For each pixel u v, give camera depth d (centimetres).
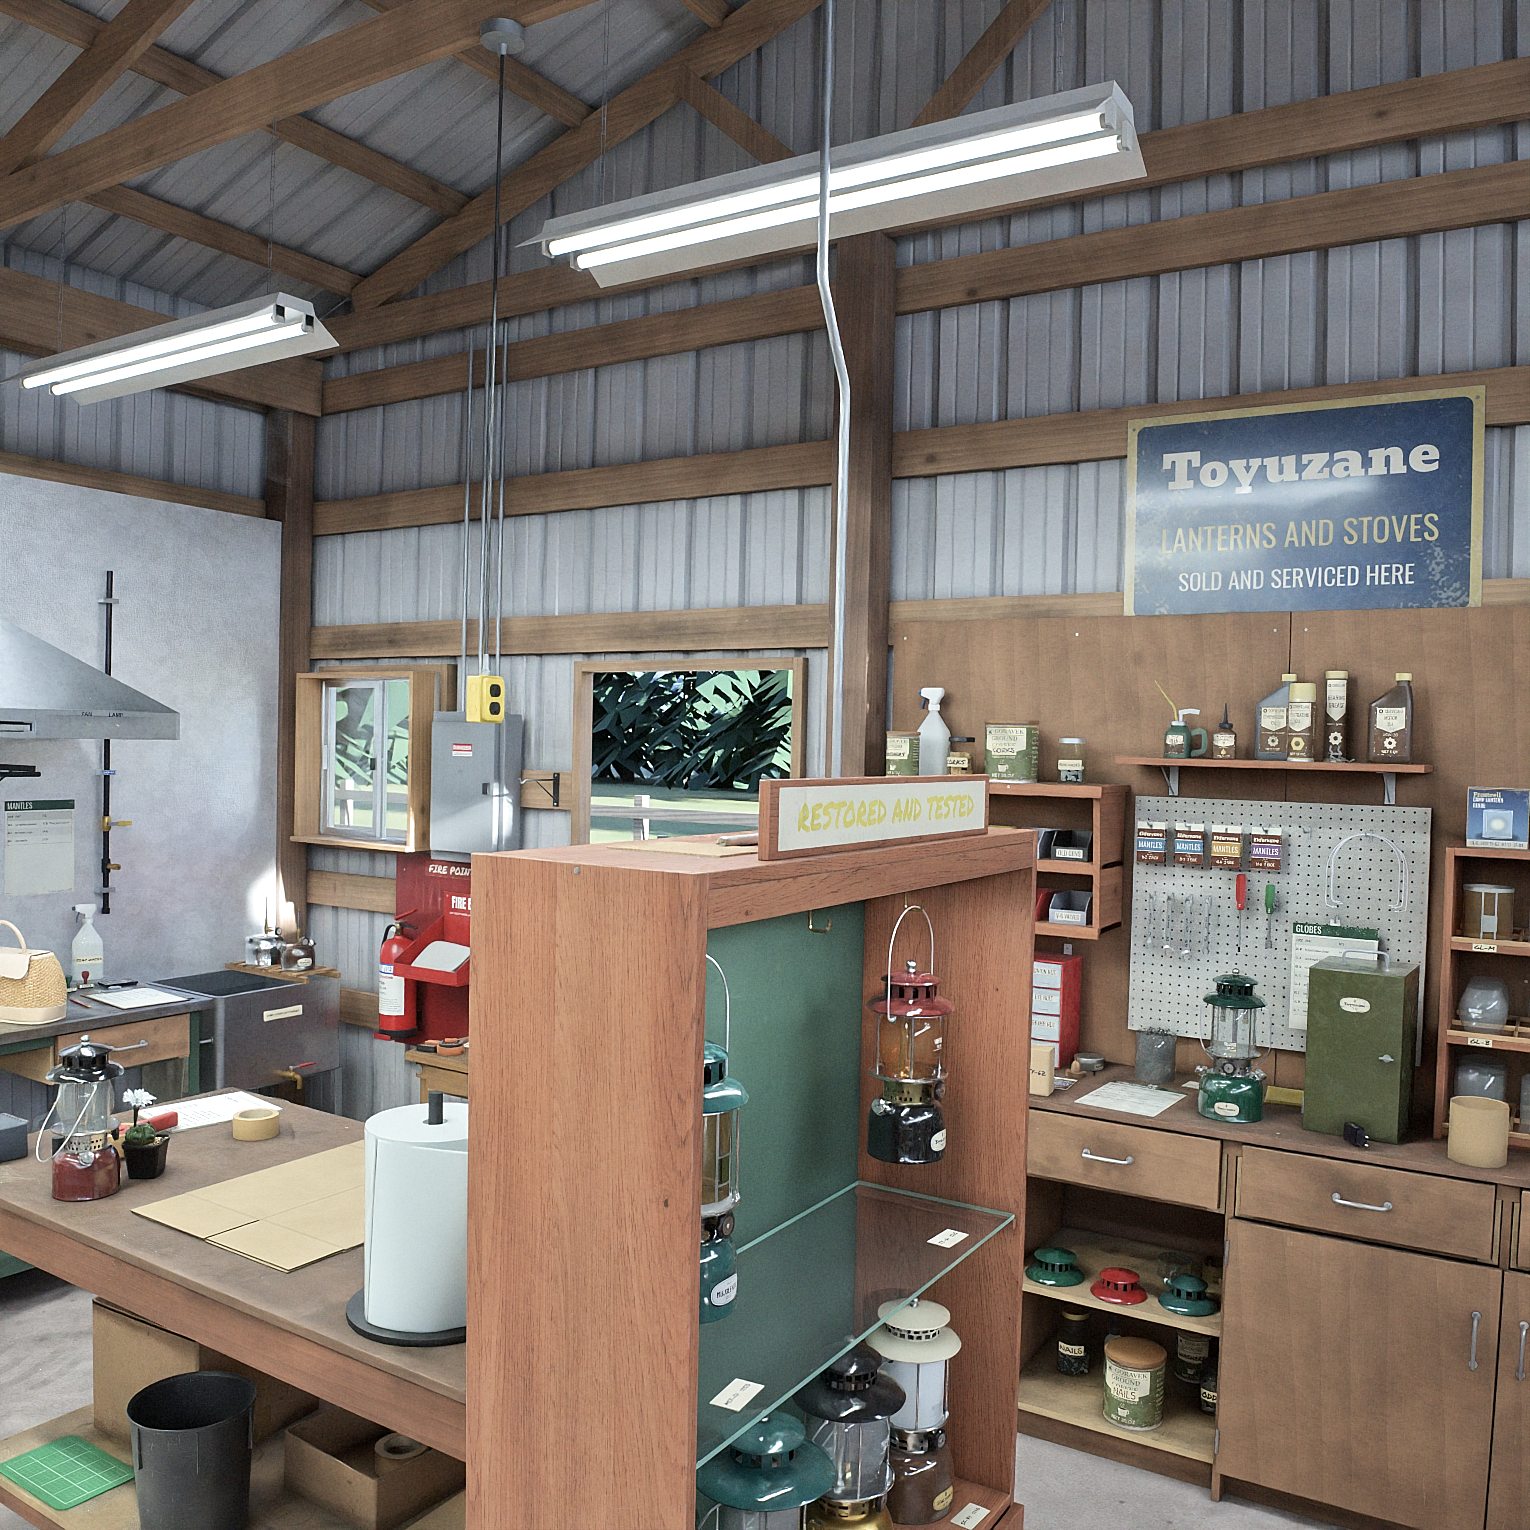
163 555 499.9
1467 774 323.3
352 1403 197.0
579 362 476.7
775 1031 212.1
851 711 402.0
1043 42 385.3
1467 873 323.4
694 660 450.3
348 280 528.7
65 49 380.9
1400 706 321.9
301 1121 310.9
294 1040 490.2
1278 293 350.9
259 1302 210.5
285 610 545.7
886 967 235.1
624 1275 142.6
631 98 452.3
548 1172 148.3
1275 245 347.5
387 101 440.0
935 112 390.4
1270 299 352.0
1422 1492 282.6
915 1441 216.2
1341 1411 291.9
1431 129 318.6
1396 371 335.4
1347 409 338.3
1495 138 321.8
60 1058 396.1
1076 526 383.2
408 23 299.3
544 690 494.2
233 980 517.8
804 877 155.5
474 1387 155.0
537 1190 149.2
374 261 528.6
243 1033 470.9
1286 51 348.4
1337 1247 292.5
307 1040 495.3
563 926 146.7
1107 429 372.8
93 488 485.9
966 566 400.6
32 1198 252.7
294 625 549.9
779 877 150.7
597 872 144.1
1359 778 336.9
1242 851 350.7
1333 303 343.4
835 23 423.5
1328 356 344.3
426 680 509.7
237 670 530.1
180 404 519.5
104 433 492.6
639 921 141.0
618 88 463.9
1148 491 366.6
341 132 449.5
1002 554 396.3
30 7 354.5
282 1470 271.8
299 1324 203.2
